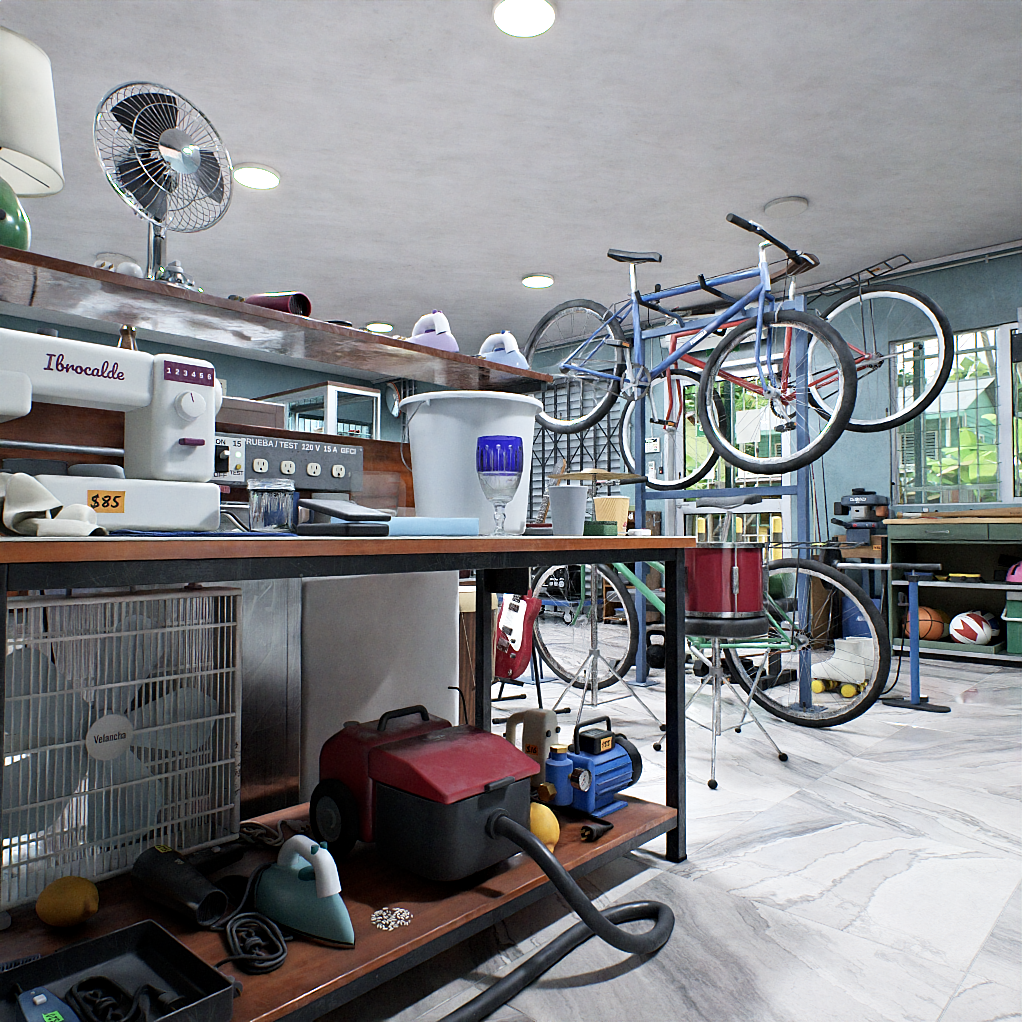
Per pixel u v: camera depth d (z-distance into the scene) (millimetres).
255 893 1281
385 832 1421
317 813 1536
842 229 4689
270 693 1829
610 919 1479
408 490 2046
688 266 5338
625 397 3572
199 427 1226
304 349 1746
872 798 2215
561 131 3551
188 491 1195
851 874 1719
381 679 2116
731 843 1891
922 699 3411
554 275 5526
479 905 1313
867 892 1633
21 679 1309
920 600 5166
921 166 3886
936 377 3324
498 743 1533
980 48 2943
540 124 3491
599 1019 1204
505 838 1422
